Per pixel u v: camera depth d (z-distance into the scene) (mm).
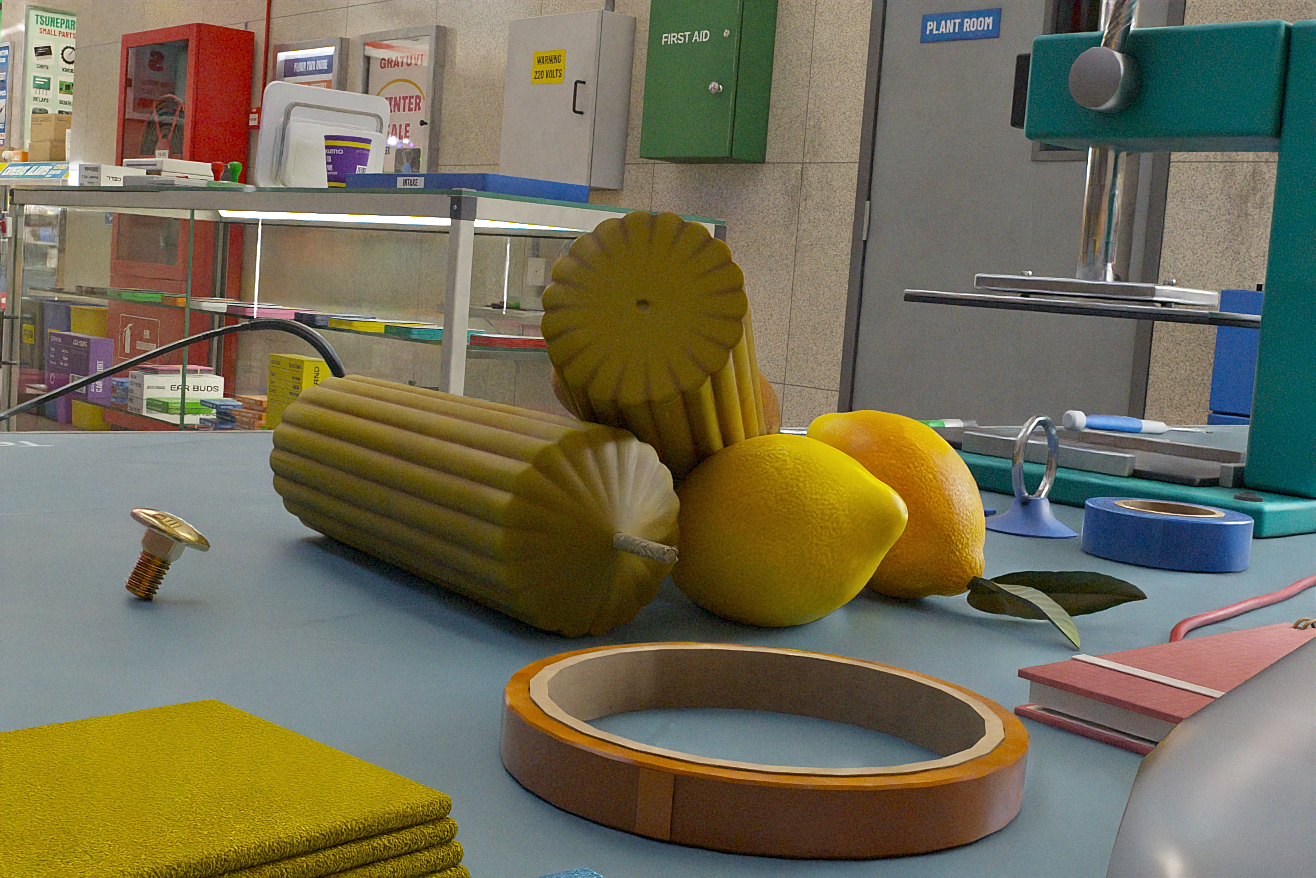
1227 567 535
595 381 361
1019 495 594
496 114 5308
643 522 363
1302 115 664
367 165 2720
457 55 5471
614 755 239
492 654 344
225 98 6444
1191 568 531
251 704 291
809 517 375
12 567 394
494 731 286
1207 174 3425
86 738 222
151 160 3336
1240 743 75
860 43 4143
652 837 236
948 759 248
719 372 359
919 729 298
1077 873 235
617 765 238
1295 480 668
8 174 11738
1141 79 714
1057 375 3715
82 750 216
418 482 384
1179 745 82
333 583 406
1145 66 713
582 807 242
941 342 3963
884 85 4090
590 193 4952
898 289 4062
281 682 308
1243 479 687
